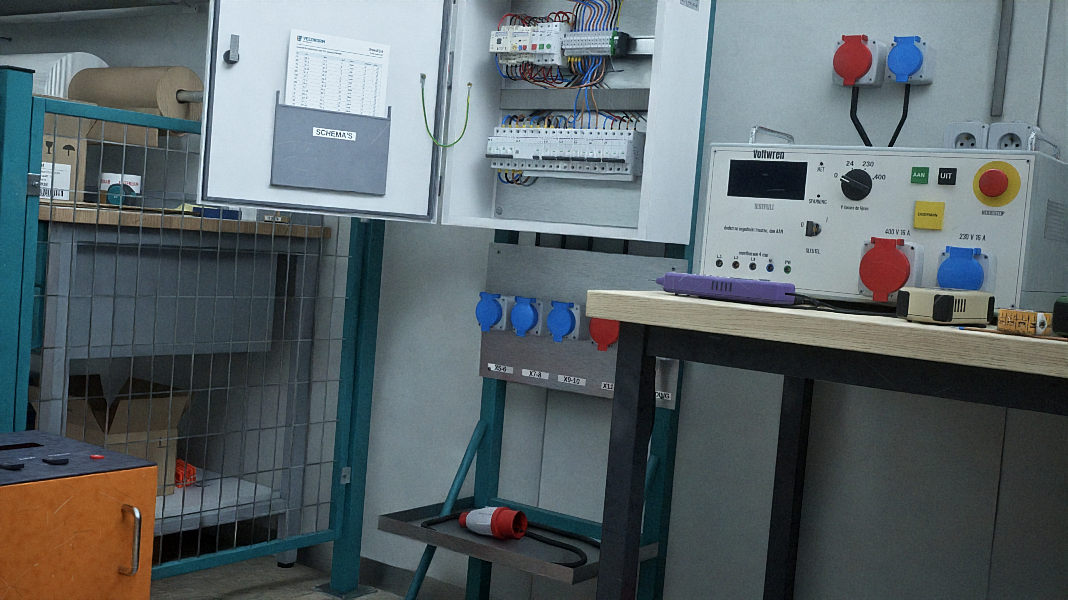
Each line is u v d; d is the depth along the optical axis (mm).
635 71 2433
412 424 2976
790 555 2325
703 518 2509
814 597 2367
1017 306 1697
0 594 1751
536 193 2576
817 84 2365
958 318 1580
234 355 3359
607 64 2392
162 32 3486
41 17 3906
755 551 2440
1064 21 2101
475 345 2861
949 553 2215
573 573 2171
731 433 2472
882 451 2288
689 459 2528
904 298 1599
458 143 2546
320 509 3162
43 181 2910
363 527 3072
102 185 3291
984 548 2179
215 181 2272
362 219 2897
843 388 2333
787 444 2318
